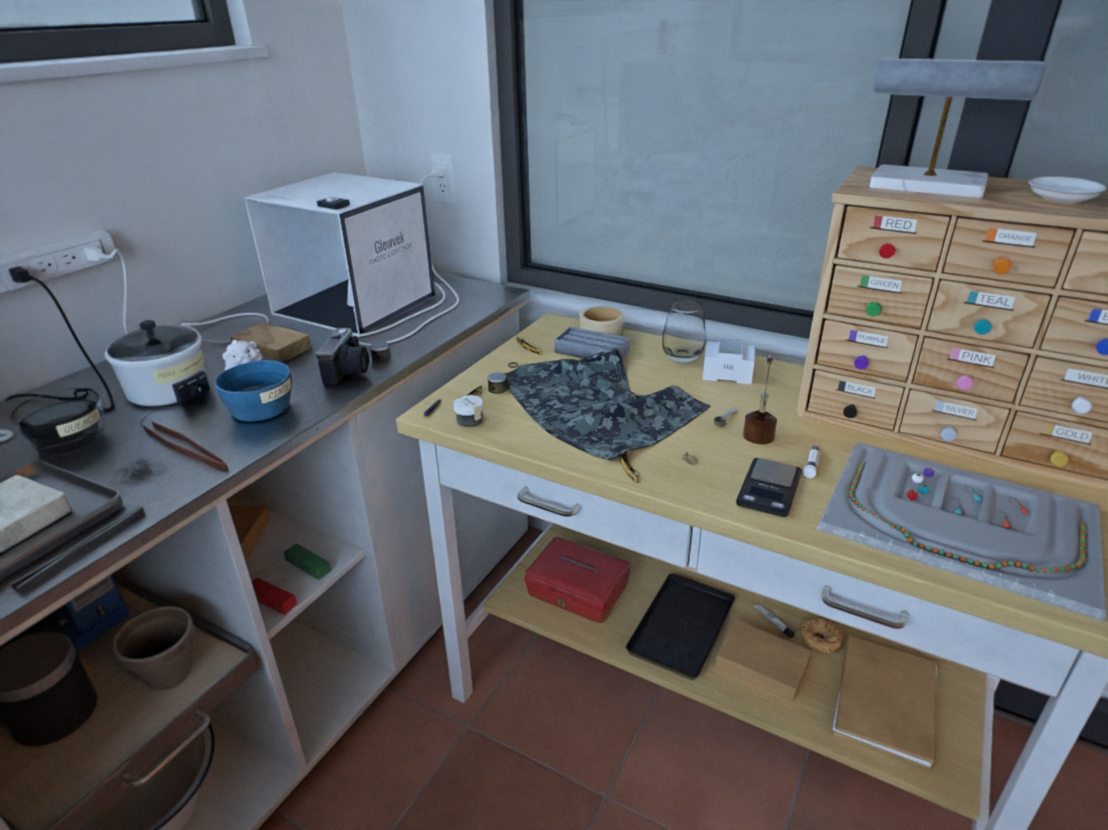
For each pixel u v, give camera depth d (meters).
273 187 1.655
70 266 1.288
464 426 1.245
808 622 1.550
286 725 1.350
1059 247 0.966
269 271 1.541
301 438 1.161
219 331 1.501
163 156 1.417
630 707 1.645
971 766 1.295
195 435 1.154
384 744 1.573
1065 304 0.992
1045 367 1.039
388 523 1.476
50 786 1.044
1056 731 0.954
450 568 1.455
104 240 1.329
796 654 1.460
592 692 1.681
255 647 1.253
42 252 1.245
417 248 1.565
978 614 0.897
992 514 1.018
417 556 1.601
